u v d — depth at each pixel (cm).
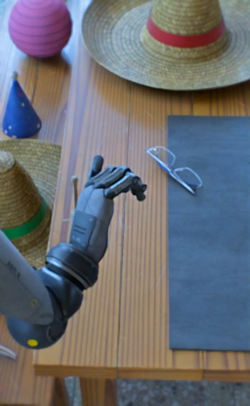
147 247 122.3
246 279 117.1
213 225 125.1
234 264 119.3
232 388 186.1
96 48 159.3
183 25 153.3
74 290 82.9
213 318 112.2
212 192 130.4
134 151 138.4
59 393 168.5
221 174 133.5
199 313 112.8
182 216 126.6
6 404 135.0
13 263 74.9
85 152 138.4
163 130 142.3
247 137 140.2
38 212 159.7
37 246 160.1
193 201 128.9
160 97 149.3
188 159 136.3
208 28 155.0
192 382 187.5
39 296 78.9
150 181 132.9
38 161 178.1
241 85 151.6
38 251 159.2
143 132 142.0
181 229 124.5
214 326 111.2
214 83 151.4
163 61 157.2
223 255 120.6
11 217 155.4
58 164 177.0
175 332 110.5
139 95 149.8
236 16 169.1
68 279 83.2
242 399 184.0
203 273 118.1
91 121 144.4
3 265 73.6
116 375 108.9
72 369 108.1
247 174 133.4
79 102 148.5
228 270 118.4
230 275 117.7
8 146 179.3
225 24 166.4
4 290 75.1
